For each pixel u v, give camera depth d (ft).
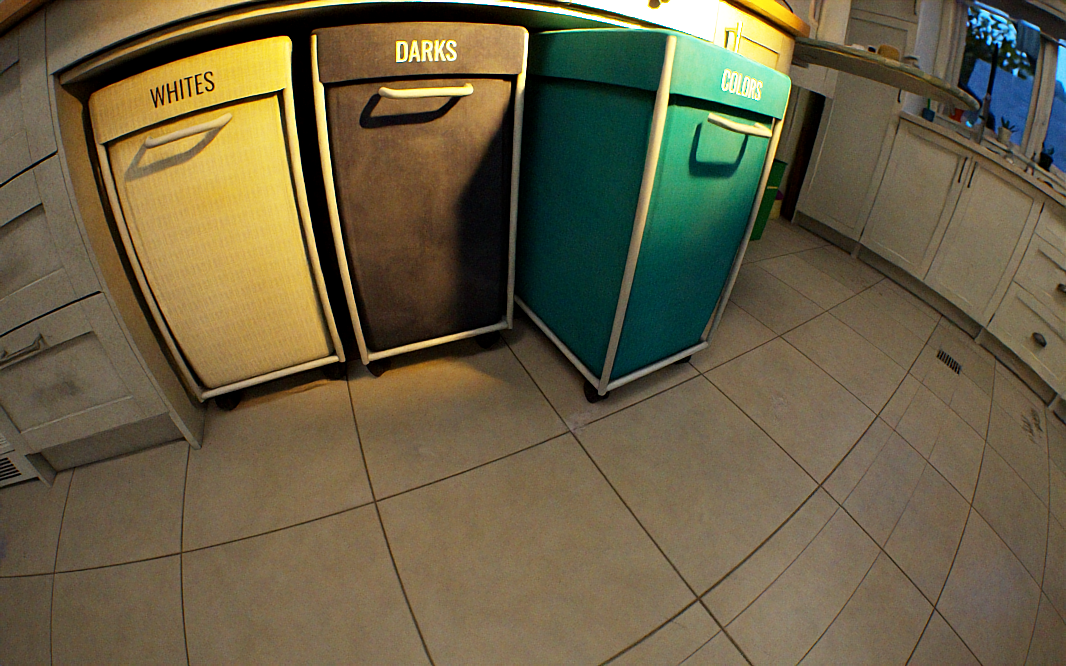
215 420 2.280
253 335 2.137
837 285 4.951
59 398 1.265
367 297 2.338
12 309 0.855
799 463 2.415
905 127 4.365
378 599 1.592
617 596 1.719
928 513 1.948
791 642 1.436
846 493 2.184
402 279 2.387
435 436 2.461
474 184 2.240
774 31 2.371
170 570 1.371
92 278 1.183
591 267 2.297
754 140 1.960
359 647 1.378
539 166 2.472
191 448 2.049
